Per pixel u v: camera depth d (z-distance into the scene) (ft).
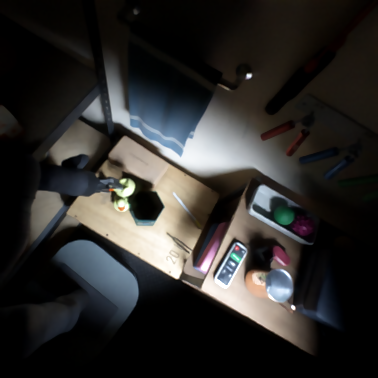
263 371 4.509
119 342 4.190
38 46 2.276
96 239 4.658
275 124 1.947
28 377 3.803
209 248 3.041
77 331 3.315
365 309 1.998
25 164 1.483
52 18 2.222
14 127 1.836
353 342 2.005
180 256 2.936
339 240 2.369
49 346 3.201
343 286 2.025
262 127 2.050
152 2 1.589
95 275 3.584
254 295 2.106
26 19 2.436
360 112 1.514
